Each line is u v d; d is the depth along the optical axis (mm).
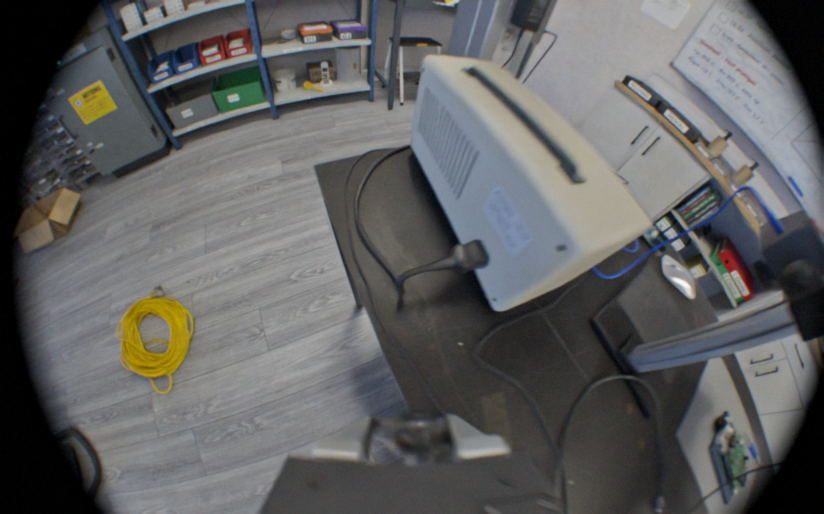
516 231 196
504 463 87
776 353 560
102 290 722
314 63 1553
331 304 965
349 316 955
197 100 1106
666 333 291
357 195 323
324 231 1129
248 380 756
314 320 920
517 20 261
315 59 1623
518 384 237
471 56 335
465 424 128
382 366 882
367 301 261
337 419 759
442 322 264
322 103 1691
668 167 982
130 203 983
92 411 465
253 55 1079
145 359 650
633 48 1076
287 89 1468
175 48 961
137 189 1038
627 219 160
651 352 224
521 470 82
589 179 175
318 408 765
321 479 76
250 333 842
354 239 297
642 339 279
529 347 265
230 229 1042
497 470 84
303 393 780
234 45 1002
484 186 223
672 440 217
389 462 713
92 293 695
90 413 456
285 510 58
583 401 239
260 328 860
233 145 1330
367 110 1714
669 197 1030
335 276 1028
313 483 72
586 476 194
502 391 236
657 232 404
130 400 566
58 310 573
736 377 282
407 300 270
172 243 940
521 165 172
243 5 1009
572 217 147
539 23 263
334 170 350
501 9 256
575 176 166
